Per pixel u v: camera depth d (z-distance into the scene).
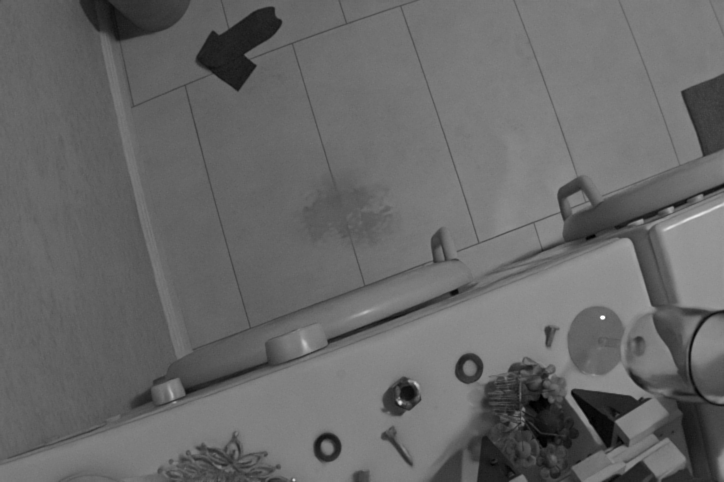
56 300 0.894
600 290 0.538
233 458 0.523
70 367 0.876
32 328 0.795
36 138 0.965
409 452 0.528
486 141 1.546
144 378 1.167
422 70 1.560
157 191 1.536
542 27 1.570
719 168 0.796
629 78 1.560
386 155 1.543
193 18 1.572
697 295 0.538
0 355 0.693
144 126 1.549
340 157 1.542
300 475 0.526
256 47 1.565
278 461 0.527
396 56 1.563
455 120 1.550
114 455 0.527
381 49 1.564
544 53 1.564
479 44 1.566
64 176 1.049
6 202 0.811
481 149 1.544
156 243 1.466
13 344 0.732
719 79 1.551
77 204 1.078
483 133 1.547
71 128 1.138
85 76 1.290
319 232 1.527
